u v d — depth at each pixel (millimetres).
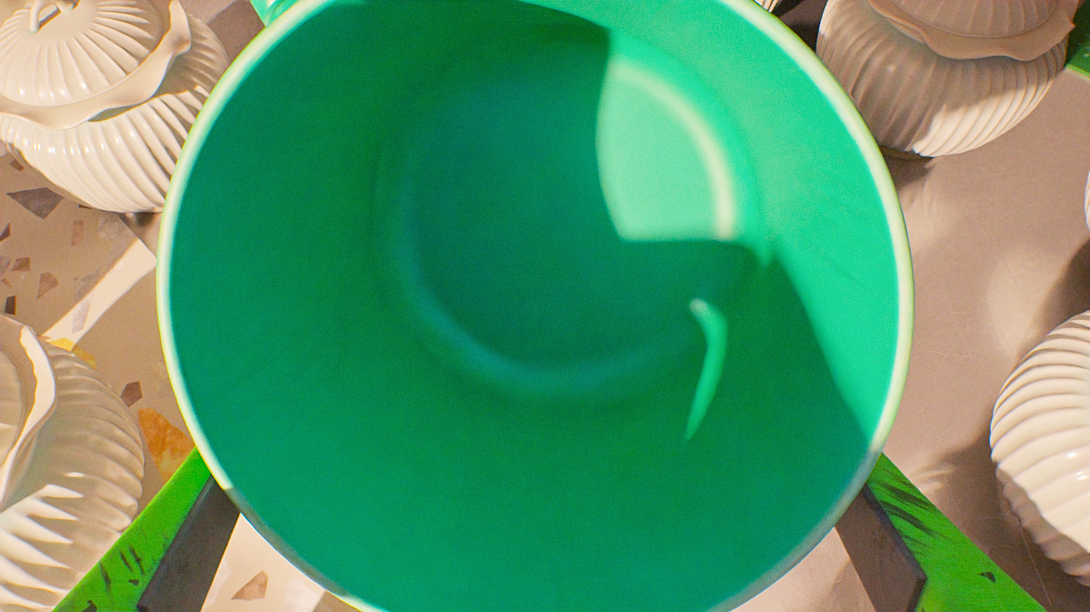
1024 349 403
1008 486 321
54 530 290
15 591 284
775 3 484
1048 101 496
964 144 429
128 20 394
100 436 312
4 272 454
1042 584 341
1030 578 343
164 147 409
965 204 455
